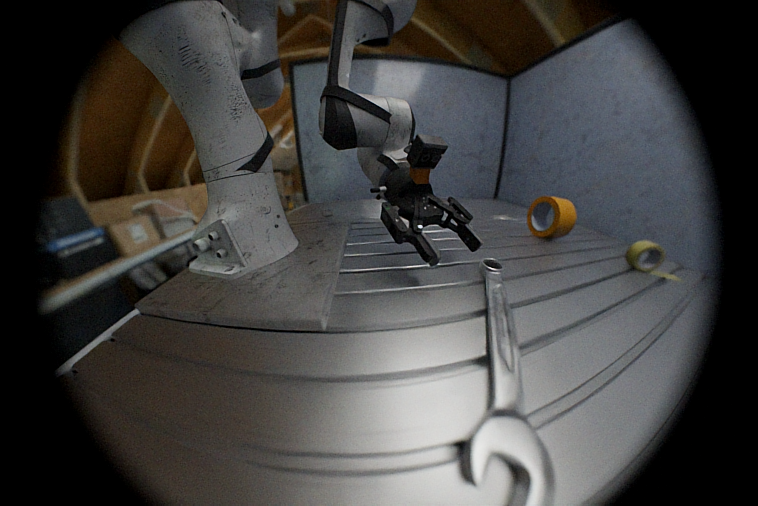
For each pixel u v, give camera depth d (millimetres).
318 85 612
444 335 133
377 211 609
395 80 626
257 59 138
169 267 1336
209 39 74
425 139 169
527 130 606
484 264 207
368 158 298
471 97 666
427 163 198
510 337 110
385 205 210
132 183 954
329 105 191
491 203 807
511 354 97
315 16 897
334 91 179
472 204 749
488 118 719
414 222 194
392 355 120
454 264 249
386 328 155
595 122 308
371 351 124
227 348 114
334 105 188
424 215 210
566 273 193
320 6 846
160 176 1337
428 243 176
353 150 789
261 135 182
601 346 85
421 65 588
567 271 197
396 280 214
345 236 323
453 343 125
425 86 643
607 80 222
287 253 252
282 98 2036
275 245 233
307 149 764
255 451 59
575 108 357
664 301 95
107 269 396
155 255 658
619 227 306
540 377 83
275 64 166
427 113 713
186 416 58
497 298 154
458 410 77
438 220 225
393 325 153
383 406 85
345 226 383
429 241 178
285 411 78
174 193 1381
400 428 72
